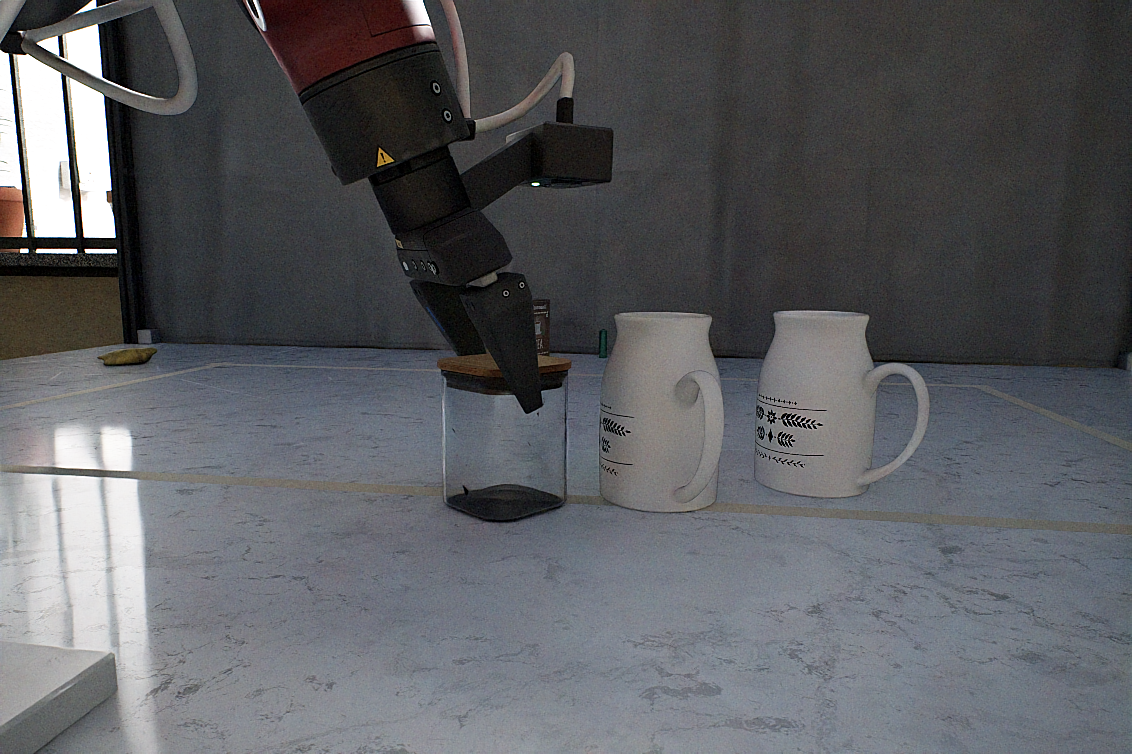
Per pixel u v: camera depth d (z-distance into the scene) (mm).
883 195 1231
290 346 1414
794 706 265
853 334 502
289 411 790
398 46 380
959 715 261
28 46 370
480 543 419
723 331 1324
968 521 461
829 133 1228
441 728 251
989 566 392
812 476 505
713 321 1311
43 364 1137
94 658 263
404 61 382
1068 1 1144
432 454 615
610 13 1259
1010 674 288
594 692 273
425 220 417
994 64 1174
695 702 267
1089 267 1210
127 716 256
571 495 507
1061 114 1162
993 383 1025
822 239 1253
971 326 1237
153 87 1408
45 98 2145
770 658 298
